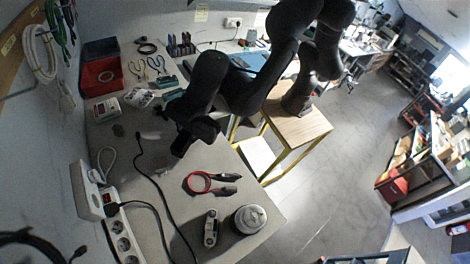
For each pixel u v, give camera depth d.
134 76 0.791
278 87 1.102
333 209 1.521
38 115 0.245
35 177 0.183
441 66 3.865
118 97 0.685
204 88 0.439
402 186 1.565
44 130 0.257
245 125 1.954
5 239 0.062
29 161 0.180
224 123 1.573
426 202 1.224
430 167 1.517
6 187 0.116
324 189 1.652
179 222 0.457
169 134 0.641
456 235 1.418
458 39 2.120
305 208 1.477
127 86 0.738
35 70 0.194
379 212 1.586
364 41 2.828
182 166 0.575
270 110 0.942
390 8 3.187
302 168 1.763
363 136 2.391
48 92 0.311
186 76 1.032
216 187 0.559
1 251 0.074
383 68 5.199
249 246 0.458
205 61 0.402
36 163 0.198
